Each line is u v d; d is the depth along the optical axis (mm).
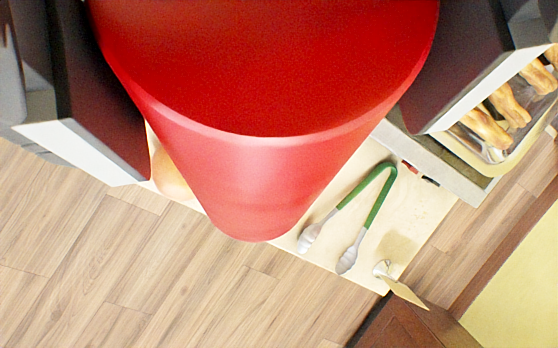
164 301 1658
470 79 67
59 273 1482
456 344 1773
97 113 61
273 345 1927
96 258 1505
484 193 684
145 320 1661
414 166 641
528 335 1902
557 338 1817
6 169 1312
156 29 62
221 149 64
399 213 718
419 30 66
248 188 88
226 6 64
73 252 1471
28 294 1475
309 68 63
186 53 61
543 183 2110
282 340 1934
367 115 63
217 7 63
